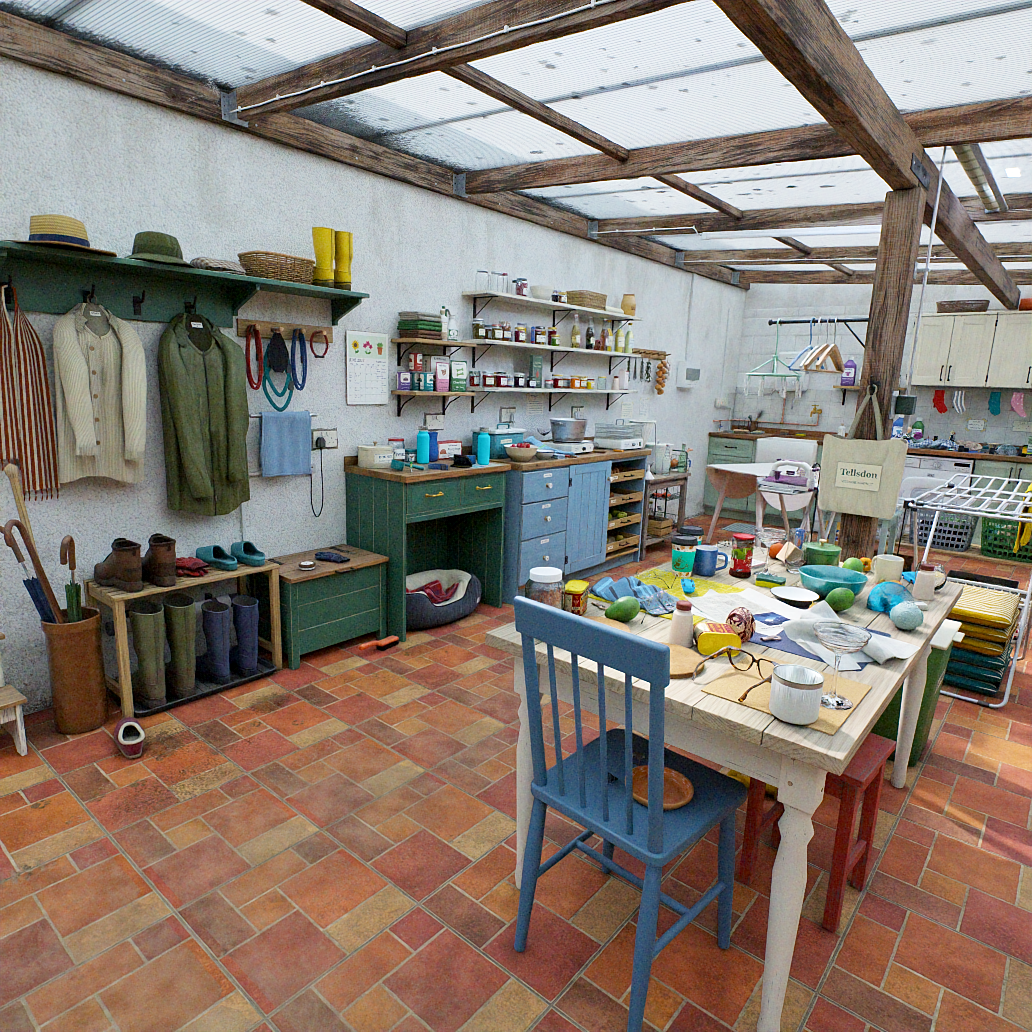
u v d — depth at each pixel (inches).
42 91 96.99
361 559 137.34
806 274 258.11
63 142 99.82
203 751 99.09
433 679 125.22
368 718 110.41
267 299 127.73
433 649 139.13
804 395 281.76
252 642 121.26
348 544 150.09
